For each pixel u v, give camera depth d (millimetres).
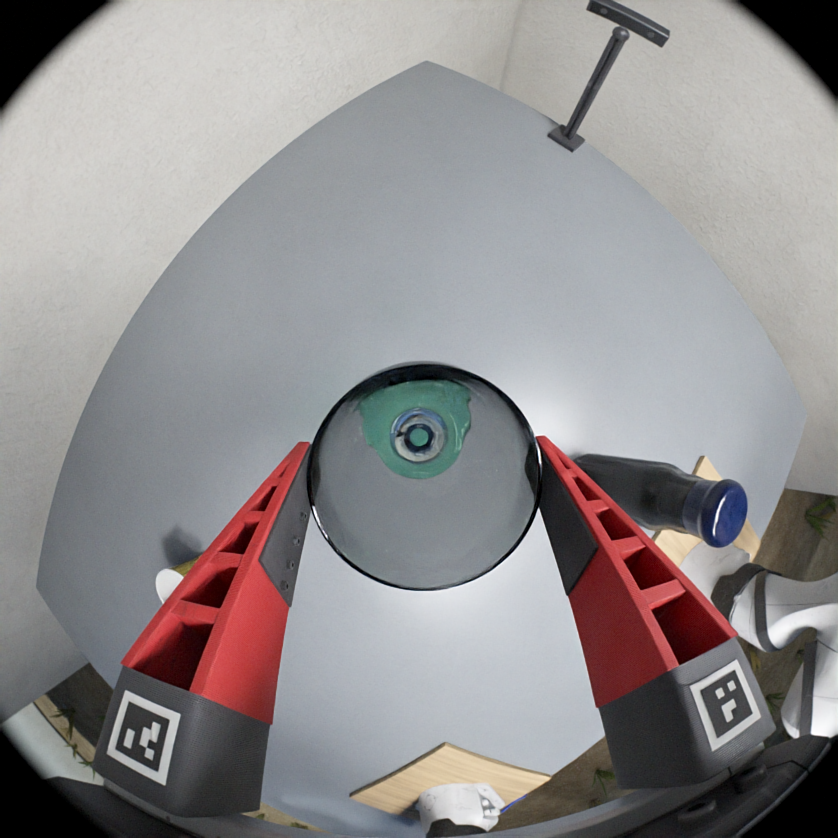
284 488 82
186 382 436
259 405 438
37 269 247
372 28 372
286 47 311
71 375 433
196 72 243
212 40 208
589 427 447
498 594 437
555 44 564
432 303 447
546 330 450
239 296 442
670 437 450
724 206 673
